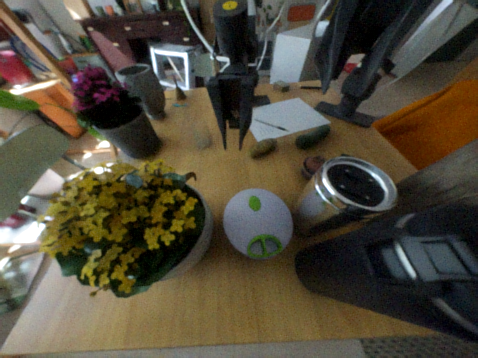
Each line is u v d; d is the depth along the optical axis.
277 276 0.260
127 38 1.884
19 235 0.932
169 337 0.221
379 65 0.206
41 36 1.829
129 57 2.034
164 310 0.240
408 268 0.087
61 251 0.136
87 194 0.117
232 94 0.253
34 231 0.943
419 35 1.956
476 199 0.162
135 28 1.798
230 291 0.251
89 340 0.223
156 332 0.225
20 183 0.484
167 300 0.247
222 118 0.262
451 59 2.590
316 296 0.241
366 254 0.111
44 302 0.254
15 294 0.838
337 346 0.680
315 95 0.643
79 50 2.145
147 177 0.170
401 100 1.913
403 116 0.741
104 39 1.869
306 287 0.243
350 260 0.130
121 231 0.116
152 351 0.698
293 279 0.256
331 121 0.525
